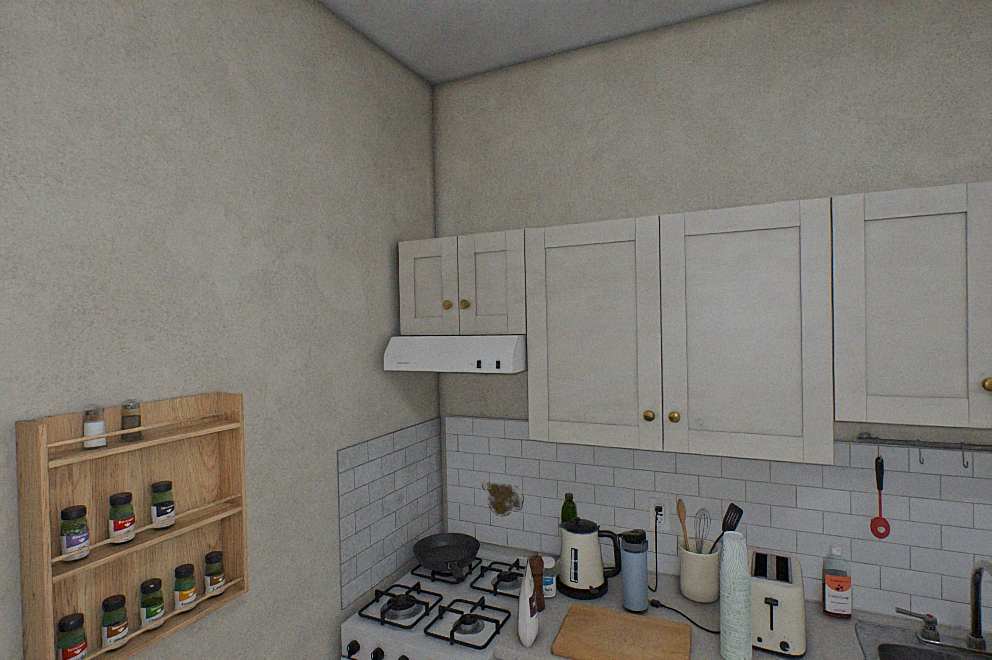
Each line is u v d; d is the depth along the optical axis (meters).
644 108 1.904
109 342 1.107
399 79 2.068
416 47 1.969
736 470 1.789
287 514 1.532
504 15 1.775
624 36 1.924
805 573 1.708
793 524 1.719
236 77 1.396
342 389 1.750
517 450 2.141
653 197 1.897
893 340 1.338
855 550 1.647
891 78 1.589
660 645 1.451
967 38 1.510
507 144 2.140
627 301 1.626
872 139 1.613
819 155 1.673
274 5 1.514
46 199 1.010
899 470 1.594
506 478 2.165
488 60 2.078
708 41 1.806
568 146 2.030
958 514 1.535
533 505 2.116
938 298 1.297
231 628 1.360
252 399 1.428
